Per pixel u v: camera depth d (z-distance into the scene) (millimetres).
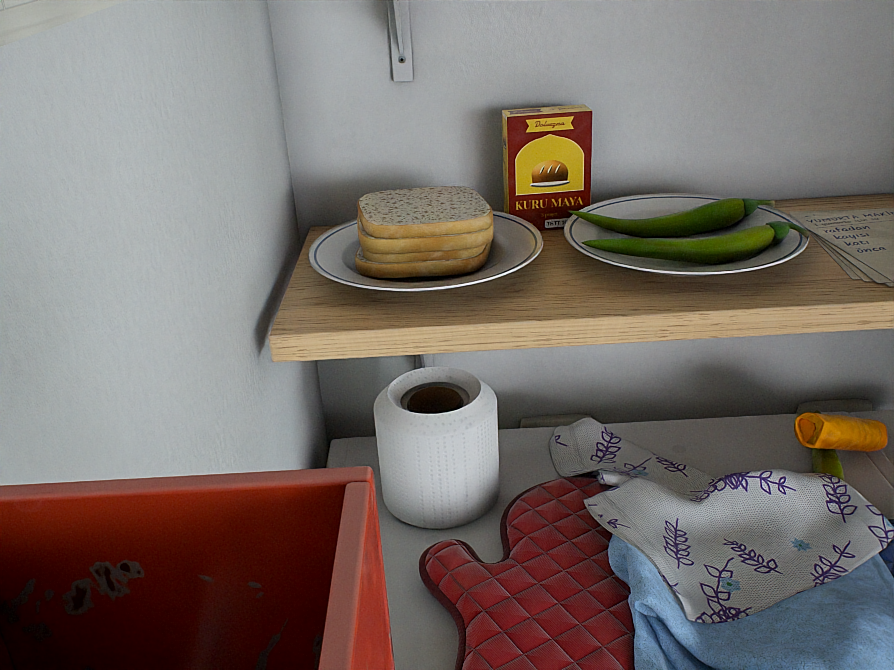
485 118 770
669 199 765
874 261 650
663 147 784
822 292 612
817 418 728
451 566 625
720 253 644
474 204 668
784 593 593
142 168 401
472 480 691
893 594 594
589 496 690
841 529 651
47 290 300
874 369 892
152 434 395
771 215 711
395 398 704
